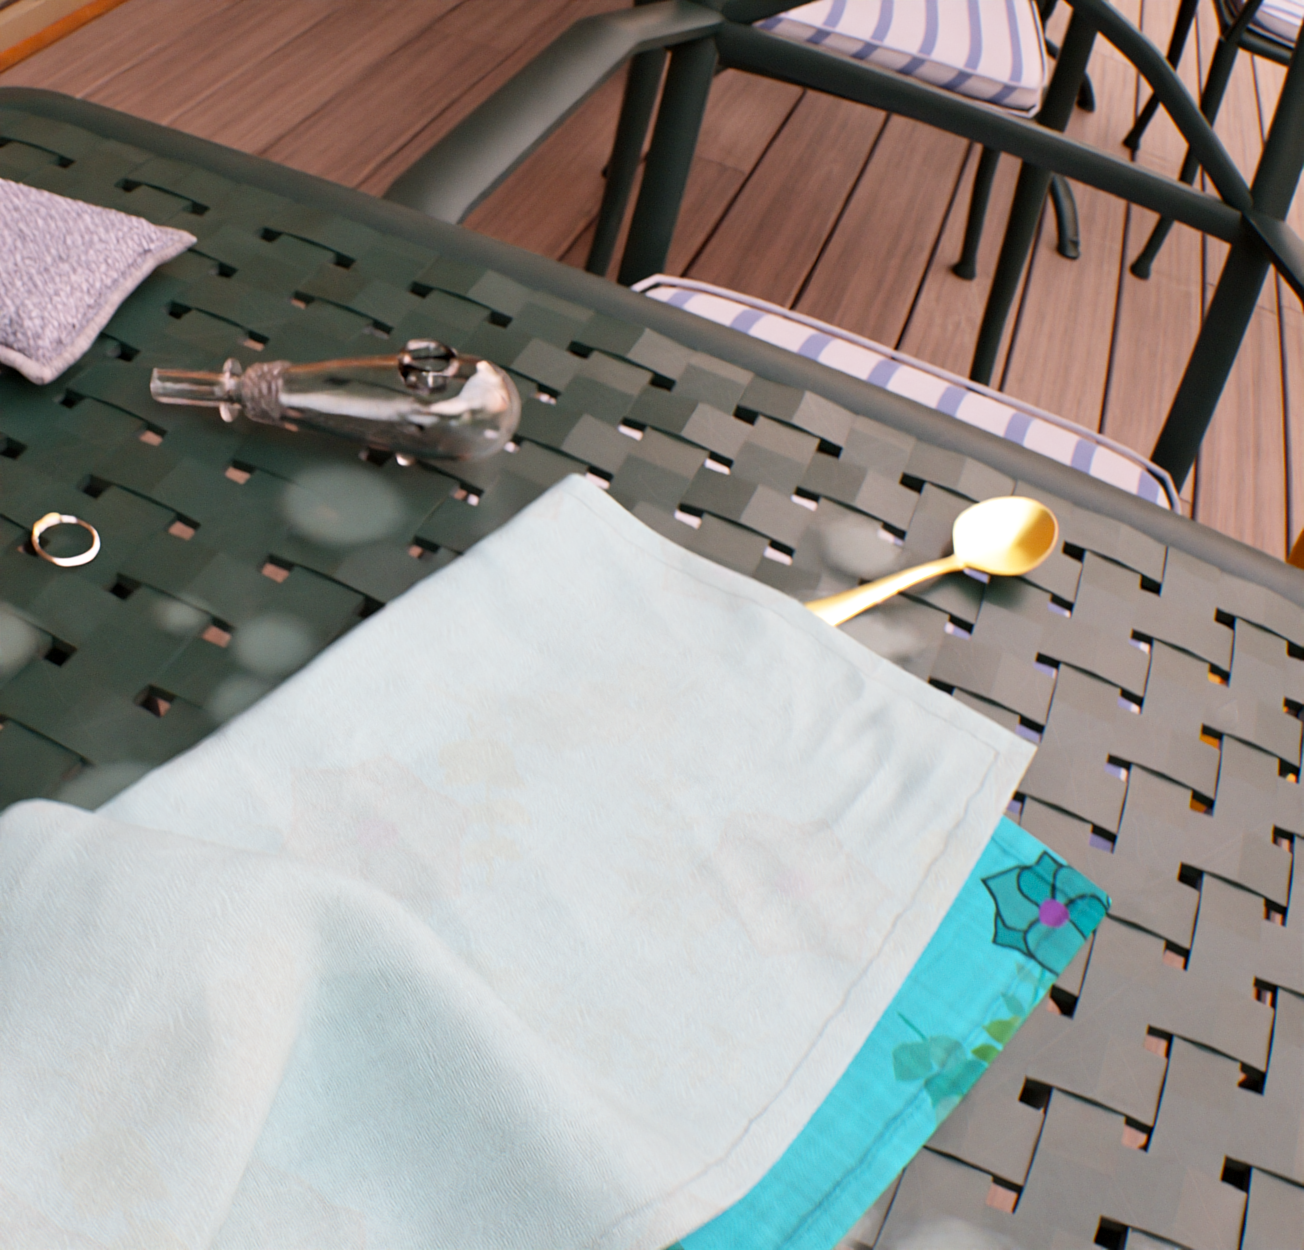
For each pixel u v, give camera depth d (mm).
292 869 365
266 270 645
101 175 696
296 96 2357
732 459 575
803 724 470
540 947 405
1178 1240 335
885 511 558
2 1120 334
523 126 891
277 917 358
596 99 2435
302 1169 352
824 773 455
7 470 542
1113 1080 376
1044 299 2109
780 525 548
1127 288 2167
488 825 435
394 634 476
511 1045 347
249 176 700
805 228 2187
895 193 2300
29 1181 326
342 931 362
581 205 2173
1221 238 978
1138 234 2308
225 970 348
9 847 376
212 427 566
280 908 359
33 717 460
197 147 717
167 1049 340
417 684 468
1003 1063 382
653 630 497
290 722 451
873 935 411
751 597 508
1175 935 415
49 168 699
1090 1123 366
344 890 364
